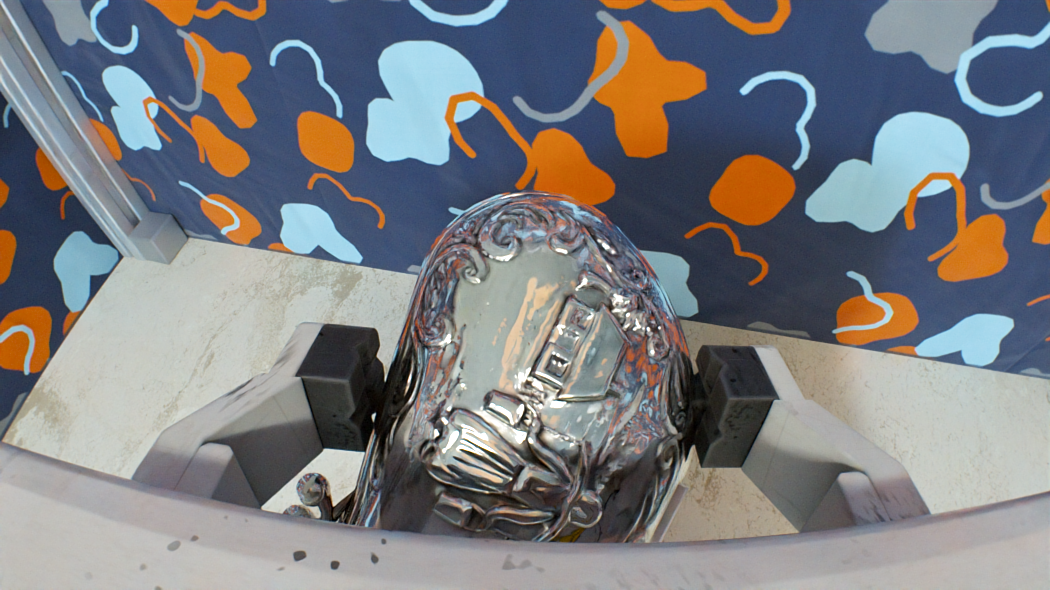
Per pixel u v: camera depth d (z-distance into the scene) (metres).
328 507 0.088
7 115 0.282
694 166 0.257
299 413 0.078
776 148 0.234
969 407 0.295
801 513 0.074
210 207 0.396
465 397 0.081
